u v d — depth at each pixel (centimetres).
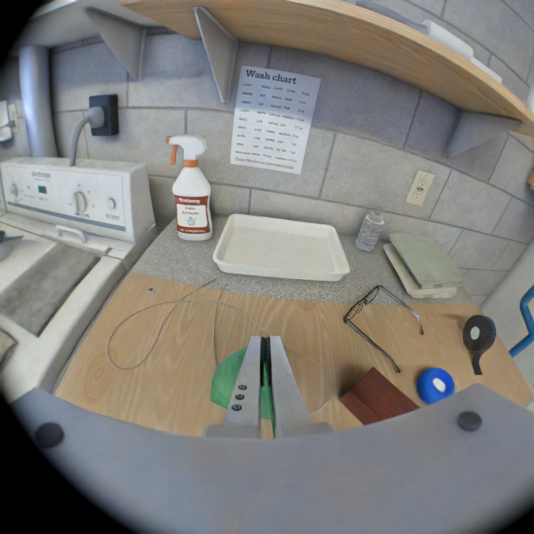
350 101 47.5
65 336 18.4
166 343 26.2
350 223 67.3
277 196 60.2
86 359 17.9
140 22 26.2
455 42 22.8
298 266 50.3
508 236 78.9
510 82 42.8
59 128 36.6
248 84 43.1
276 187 58.7
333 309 41.4
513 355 43.4
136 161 48.9
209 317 32.9
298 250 55.7
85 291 26.2
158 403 18.4
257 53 39.3
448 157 55.3
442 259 53.3
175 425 17.0
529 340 39.8
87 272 29.2
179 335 28.1
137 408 16.5
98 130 38.2
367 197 62.7
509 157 57.3
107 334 22.7
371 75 44.0
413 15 34.8
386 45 26.2
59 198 32.5
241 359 15.1
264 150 52.6
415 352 35.1
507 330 87.2
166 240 46.1
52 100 31.1
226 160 53.0
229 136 49.6
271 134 50.6
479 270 89.3
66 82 30.1
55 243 30.6
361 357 32.9
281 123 49.3
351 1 33.3
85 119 31.7
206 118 46.3
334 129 51.3
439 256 54.3
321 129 51.0
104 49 29.4
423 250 55.3
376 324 40.0
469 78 25.6
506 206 69.1
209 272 41.9
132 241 40.5
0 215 25.8
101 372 17.7
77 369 15.9
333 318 39.4
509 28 32.9
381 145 54.3
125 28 24.6
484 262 86.5
